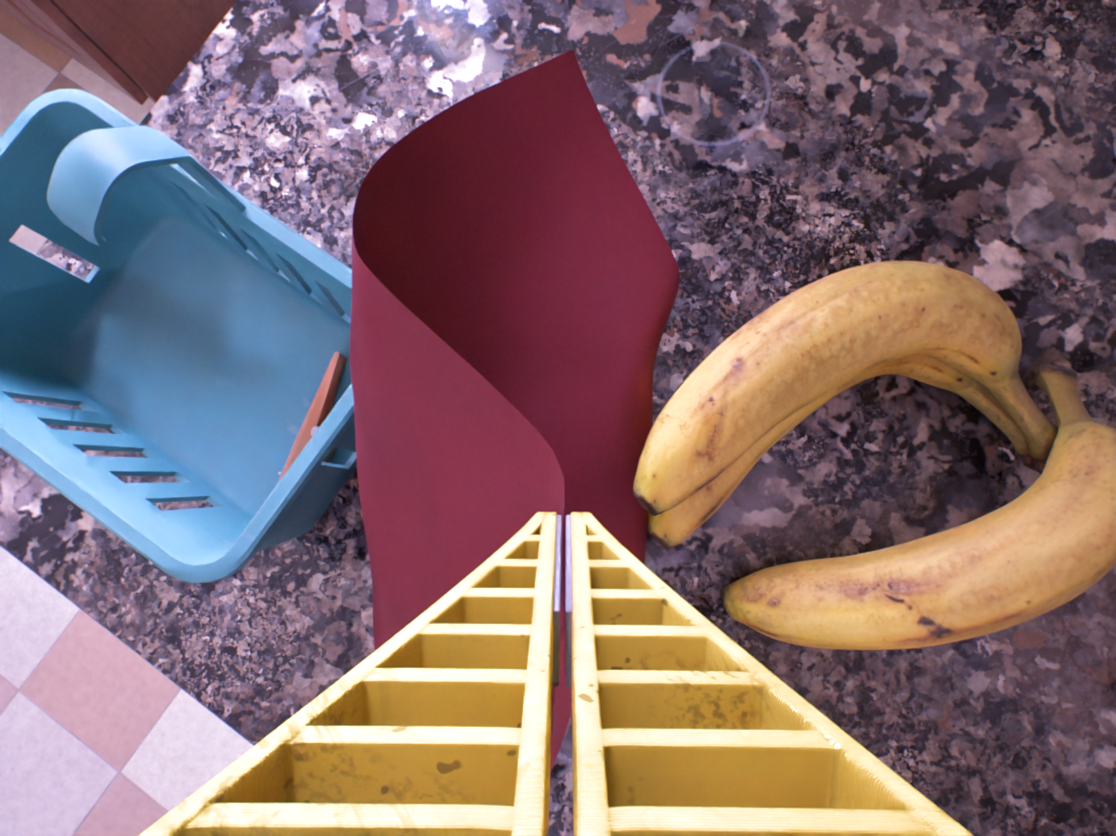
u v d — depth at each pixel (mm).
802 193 378
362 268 227
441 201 299
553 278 326
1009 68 382
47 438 305
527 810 79
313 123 395
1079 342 361
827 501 356
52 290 359
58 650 1263
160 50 1282
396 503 251
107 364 379
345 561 363
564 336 325
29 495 374
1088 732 337
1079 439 300
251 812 78
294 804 79
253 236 322
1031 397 358
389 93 396
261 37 404
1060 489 288
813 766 90
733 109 386
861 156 379
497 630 118
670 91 389
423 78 396
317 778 91
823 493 357
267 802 88
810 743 91
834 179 378
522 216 321
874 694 343
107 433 348
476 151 307
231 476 368
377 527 269
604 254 328
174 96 401
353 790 91
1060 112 377
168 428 373
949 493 354
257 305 380
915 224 373
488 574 140
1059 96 378
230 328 379
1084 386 358
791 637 315
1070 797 334
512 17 398
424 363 219
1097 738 336
